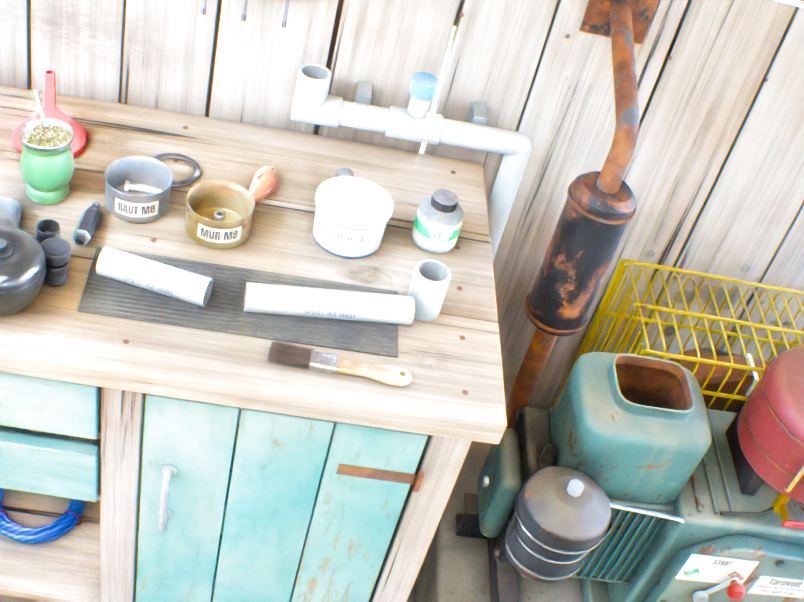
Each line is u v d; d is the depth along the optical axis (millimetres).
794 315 2147
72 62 1788
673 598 1793
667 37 1721
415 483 1583
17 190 1622
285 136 1854
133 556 1768
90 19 1730
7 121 1744
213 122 1845
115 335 1445
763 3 1666
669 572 1766
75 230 1557
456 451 1550
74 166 1690
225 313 1508
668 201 1957
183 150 1772
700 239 2019
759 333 2186
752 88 1780
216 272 1566
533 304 1788
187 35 1749
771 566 1722
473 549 2120
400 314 1532
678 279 1979
